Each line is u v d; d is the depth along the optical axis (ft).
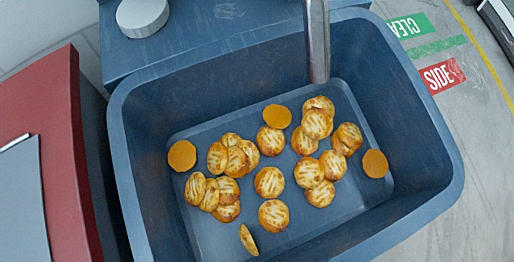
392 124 1.272
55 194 0.797
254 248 1.114
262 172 1.343
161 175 1.198
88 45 1.521
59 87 0.938
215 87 1.236
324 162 1.343
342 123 1.424
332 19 1.167
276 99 1.504
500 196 3.823
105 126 1.284
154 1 1.088
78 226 0.768
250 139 1.432
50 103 0.913
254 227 1.284
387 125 1.311
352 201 1.339
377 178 1.383
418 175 1.167
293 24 1.145
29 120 0.885
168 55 1.071
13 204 0.754
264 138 1.403
